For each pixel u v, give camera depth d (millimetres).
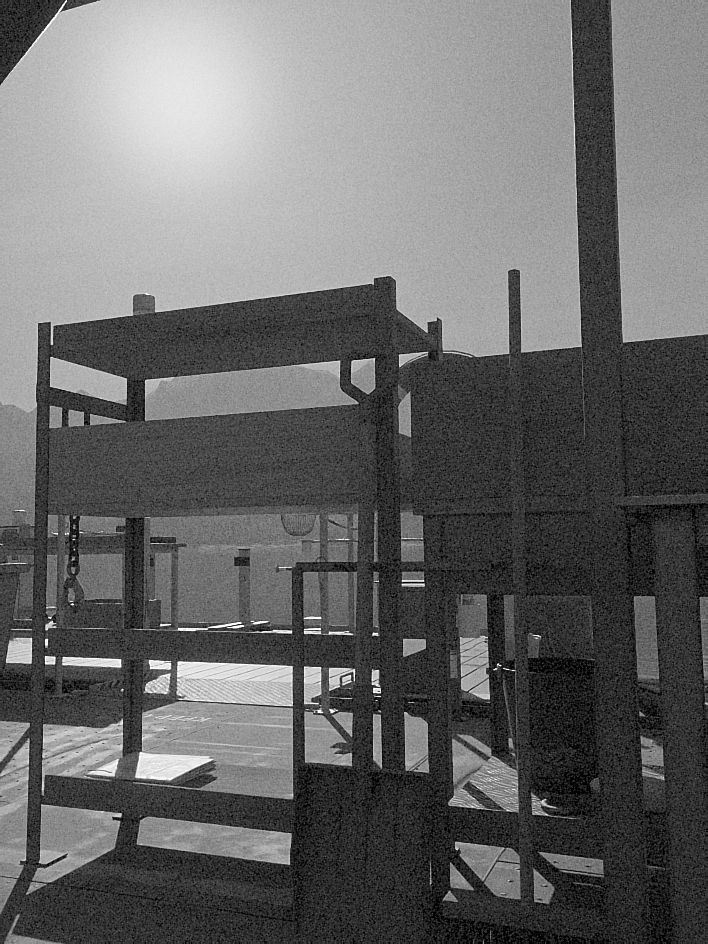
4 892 1971
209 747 3342
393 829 1709
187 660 2036
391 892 1678
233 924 1778
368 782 1714
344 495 1919
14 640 7429
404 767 1848
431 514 1837
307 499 1952
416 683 4492
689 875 1040
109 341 2192
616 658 1335
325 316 1971
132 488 2132
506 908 1584
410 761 3060
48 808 2597
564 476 1738
